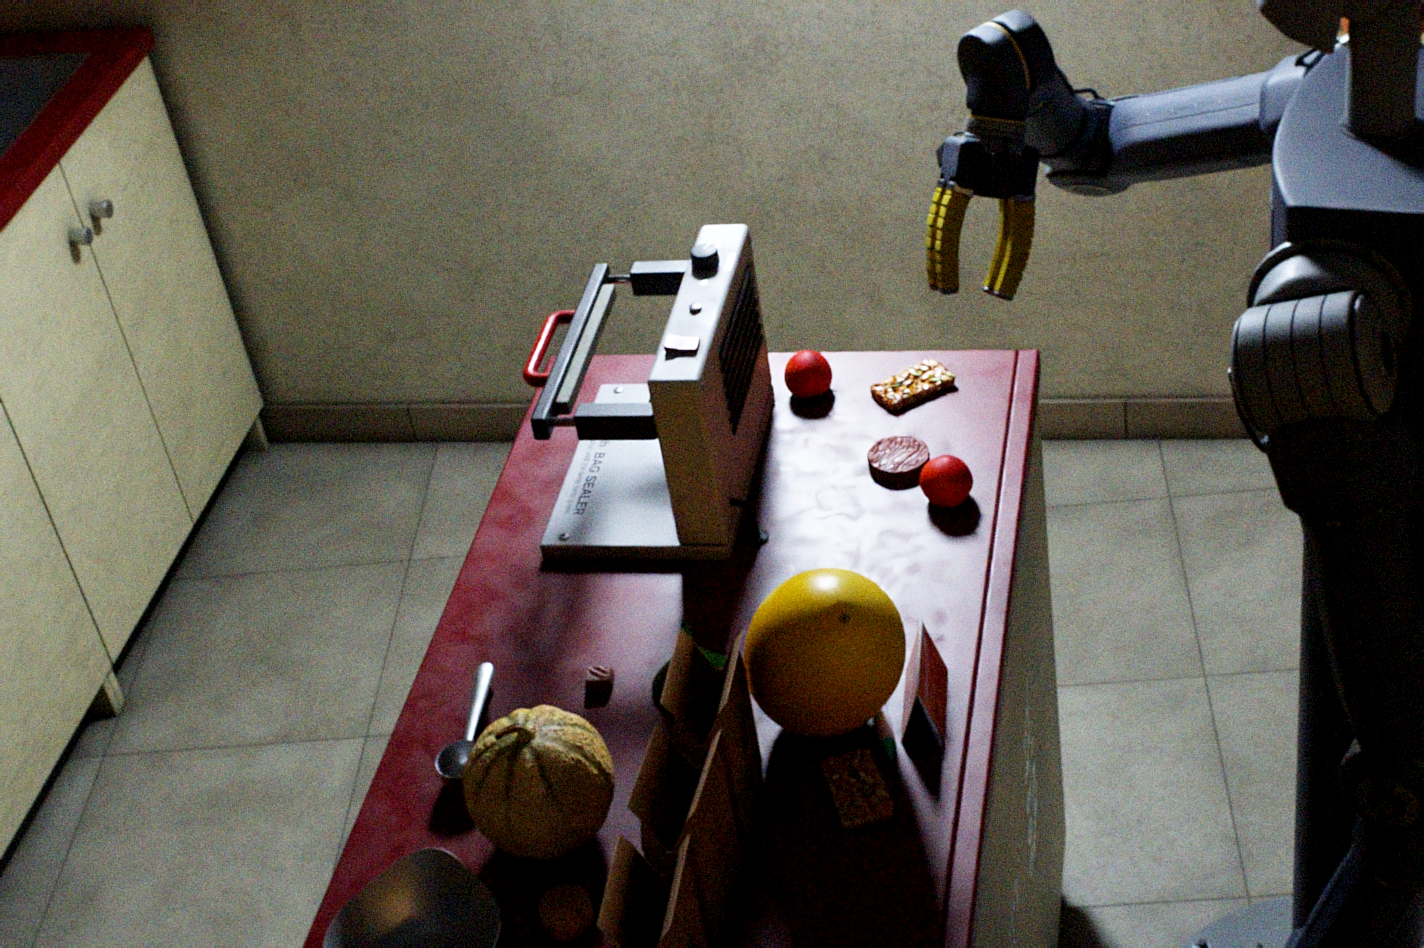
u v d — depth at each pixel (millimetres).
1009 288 2262
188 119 3807
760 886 1917
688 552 2285
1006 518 2273
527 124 3684
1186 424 3802
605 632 2221
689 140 3644
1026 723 2397
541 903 1893
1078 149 2445
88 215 3519
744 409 2347
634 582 2278
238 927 3226
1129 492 3730
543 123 3676
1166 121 2372
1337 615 1899
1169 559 3577
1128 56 3399
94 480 3538
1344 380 1753
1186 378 3756
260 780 3473
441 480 4053
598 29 3544
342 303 4000
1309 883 2466
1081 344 3753
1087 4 3358
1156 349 3730
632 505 2352
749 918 1889
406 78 3671
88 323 3519
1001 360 2501
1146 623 3462
